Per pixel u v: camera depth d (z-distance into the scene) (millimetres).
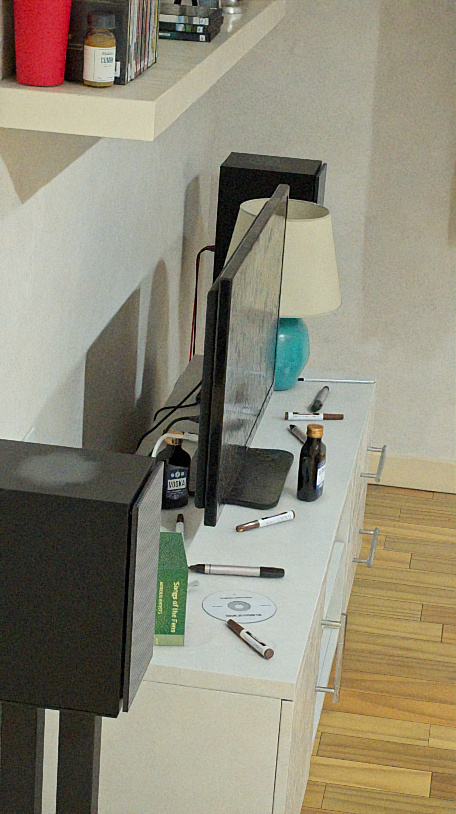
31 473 2339
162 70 2749
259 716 2722
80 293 3262
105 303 3492
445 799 3360
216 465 3050
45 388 3076
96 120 2520
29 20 2513
